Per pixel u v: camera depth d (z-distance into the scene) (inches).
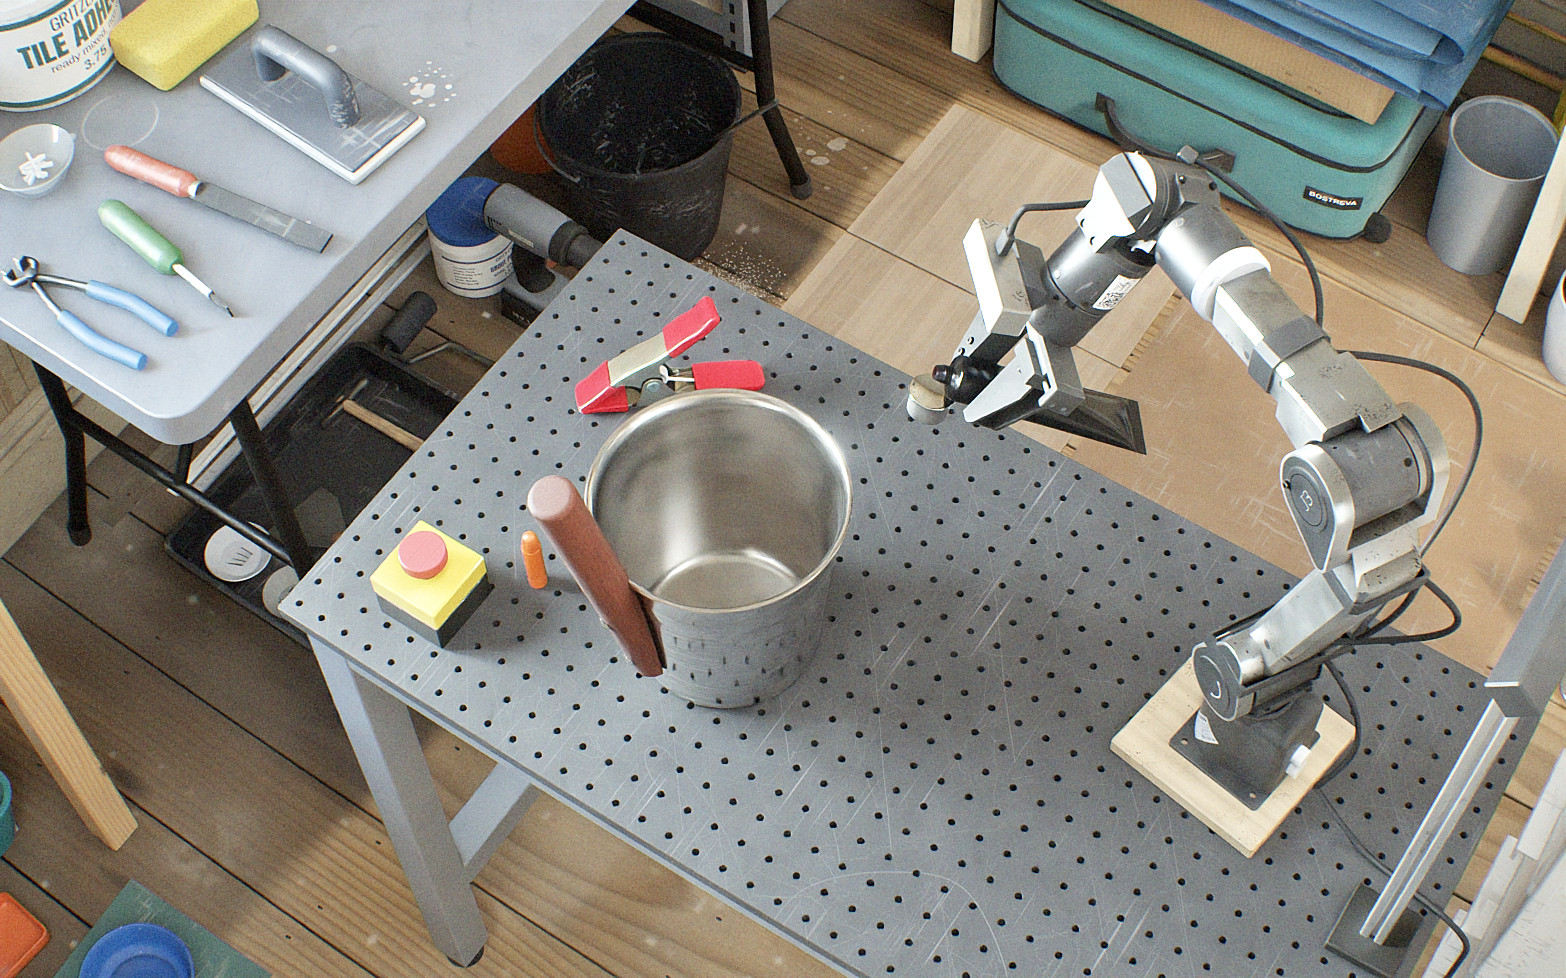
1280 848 64.45
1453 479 109.52
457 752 101.28
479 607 69.53
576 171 109.81
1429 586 54.08
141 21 83.53
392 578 67.68
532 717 67.67
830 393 74.27
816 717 67.21
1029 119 124.12
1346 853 64.30
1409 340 114.70
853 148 122.86
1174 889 63.75
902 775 66.04
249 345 76.55
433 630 67.77
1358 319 115.52
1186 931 62.97
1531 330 115.26
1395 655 68.21
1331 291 116.63
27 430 104.88
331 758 101.09
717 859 64.49
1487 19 102.97
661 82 117.17
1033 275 58.89
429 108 83.11
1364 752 66.61
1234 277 54.39
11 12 78.30
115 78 84.51
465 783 100.36
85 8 81.07
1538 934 71.98
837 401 74.08
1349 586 52.97
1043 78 121.42
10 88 82.19
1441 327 115.39
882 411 73.82
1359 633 60.59
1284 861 64.20
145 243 77.98
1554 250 111.33
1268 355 52.77
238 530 95.82
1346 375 52.15
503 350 114.80
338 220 79.87
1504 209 112.15
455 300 116.79
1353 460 50.98
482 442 73.22
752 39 109.82
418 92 83.62
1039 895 63.72
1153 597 69.56
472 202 114.36
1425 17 101.27
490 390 74.46
